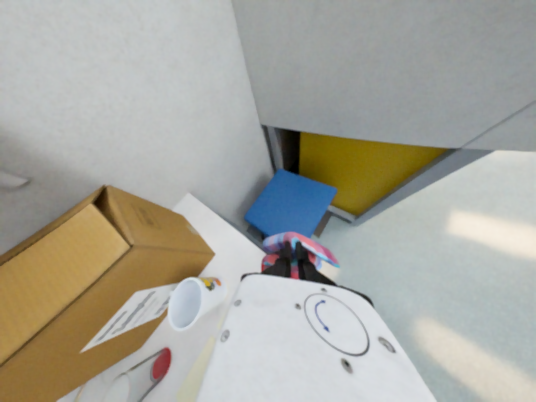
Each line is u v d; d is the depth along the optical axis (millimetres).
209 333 328
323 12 353
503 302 790
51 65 281
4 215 315
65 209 362
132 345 329
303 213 689
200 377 298
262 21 430
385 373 59
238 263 382
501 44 288
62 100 299
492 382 712
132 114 371
